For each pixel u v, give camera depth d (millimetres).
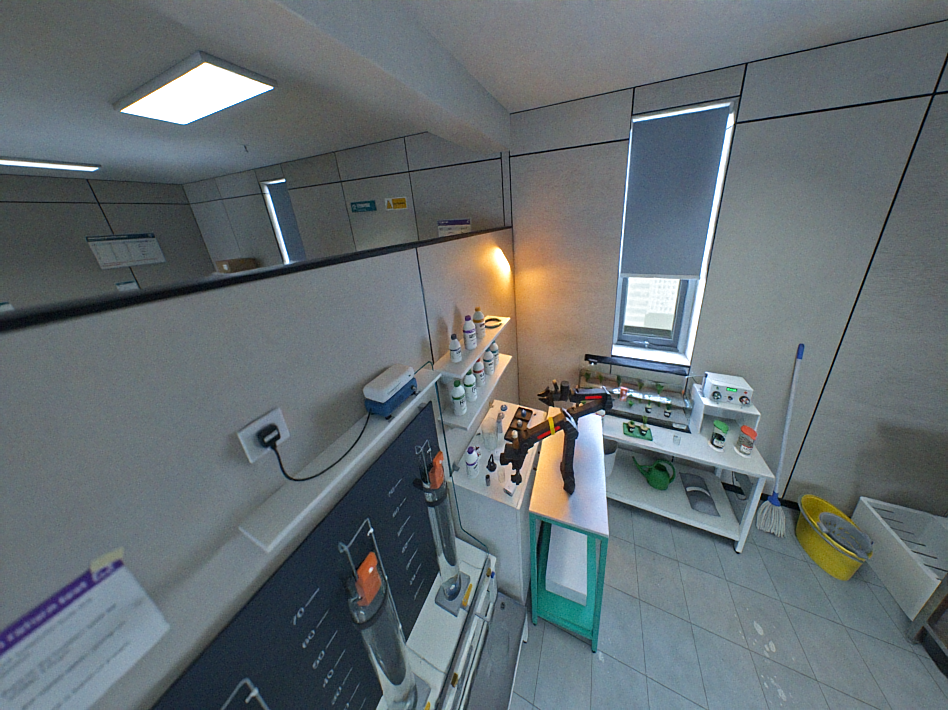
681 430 1885
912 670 1326
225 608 578
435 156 2334
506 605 1439
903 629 1452
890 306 1517
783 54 1394
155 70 1227
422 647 1120
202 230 4316
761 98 1471
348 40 751
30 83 1272
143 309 450
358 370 869
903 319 1513
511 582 1505
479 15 1003
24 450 362
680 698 1286
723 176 1656
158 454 475
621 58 1345
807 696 1273
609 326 2184
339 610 807
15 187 2971
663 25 1117
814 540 1726
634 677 1351
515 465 1238
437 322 1283
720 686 1312
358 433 825
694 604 1585
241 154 2677
